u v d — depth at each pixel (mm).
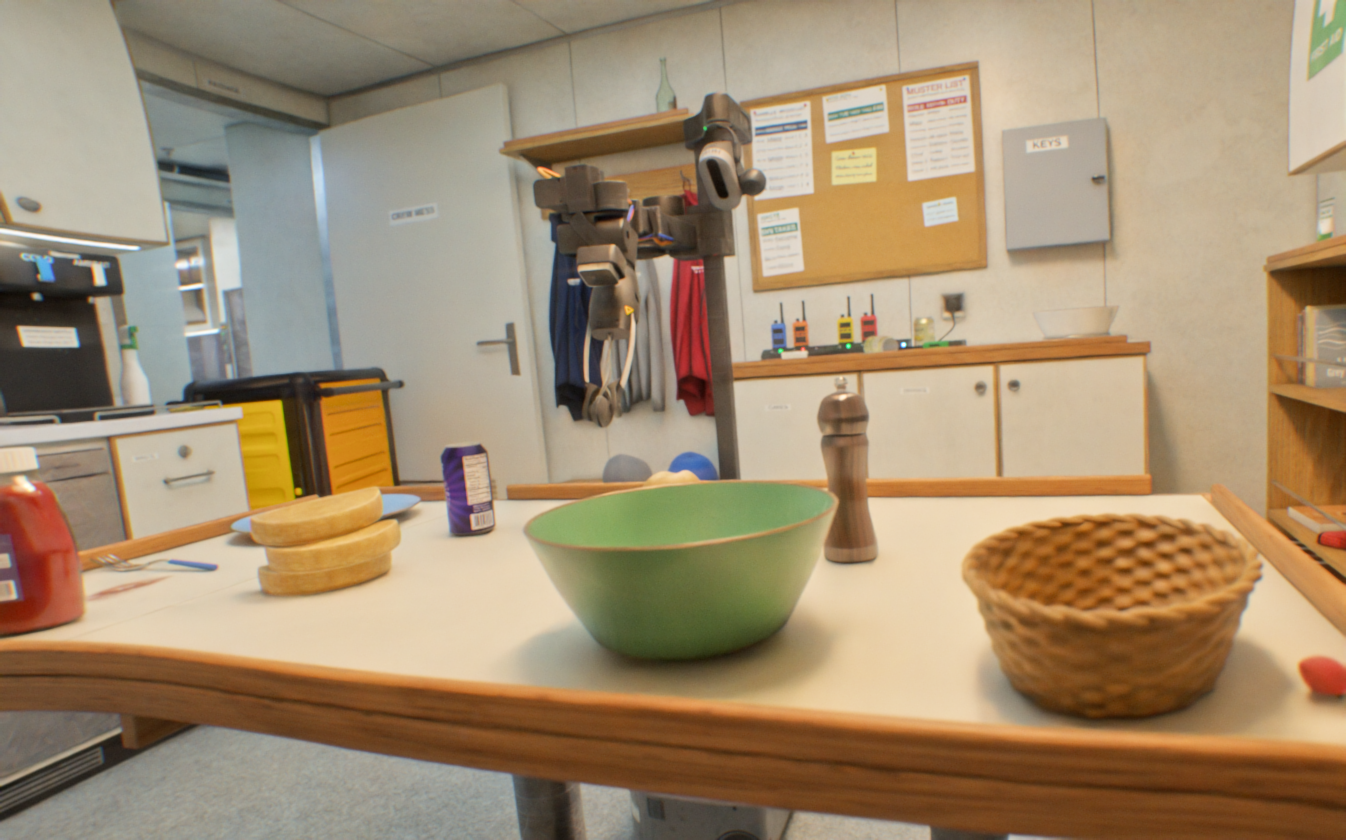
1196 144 2337
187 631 720
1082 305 2508
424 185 3127
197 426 2212
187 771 1978
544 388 3184
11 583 743
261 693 555
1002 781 392
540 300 3133
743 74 2748
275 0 2418
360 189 3245
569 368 2980
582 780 472
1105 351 2160
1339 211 2098
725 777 441
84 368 2206
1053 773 382
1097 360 2179
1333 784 342
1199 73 2305
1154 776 366
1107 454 2205
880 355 2356
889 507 1042
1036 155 2407
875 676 526
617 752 461
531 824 903
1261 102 2265
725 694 515
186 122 3454
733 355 2906
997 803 393
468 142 3026
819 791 423
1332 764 341
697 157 1572
